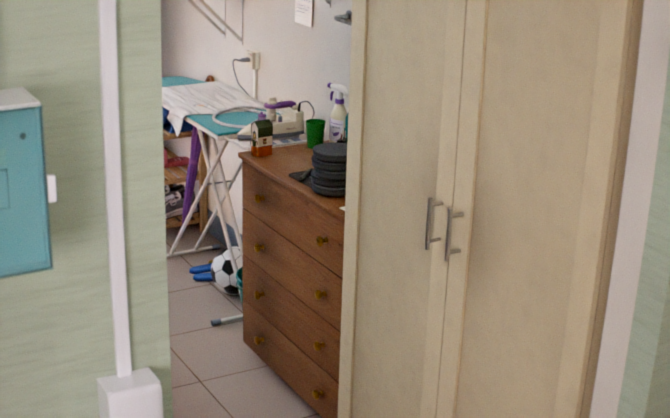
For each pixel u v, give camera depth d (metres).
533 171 2.211
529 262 2.270
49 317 1.282
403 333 2.786
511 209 2.298
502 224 2.335
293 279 3.496
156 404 1.343
